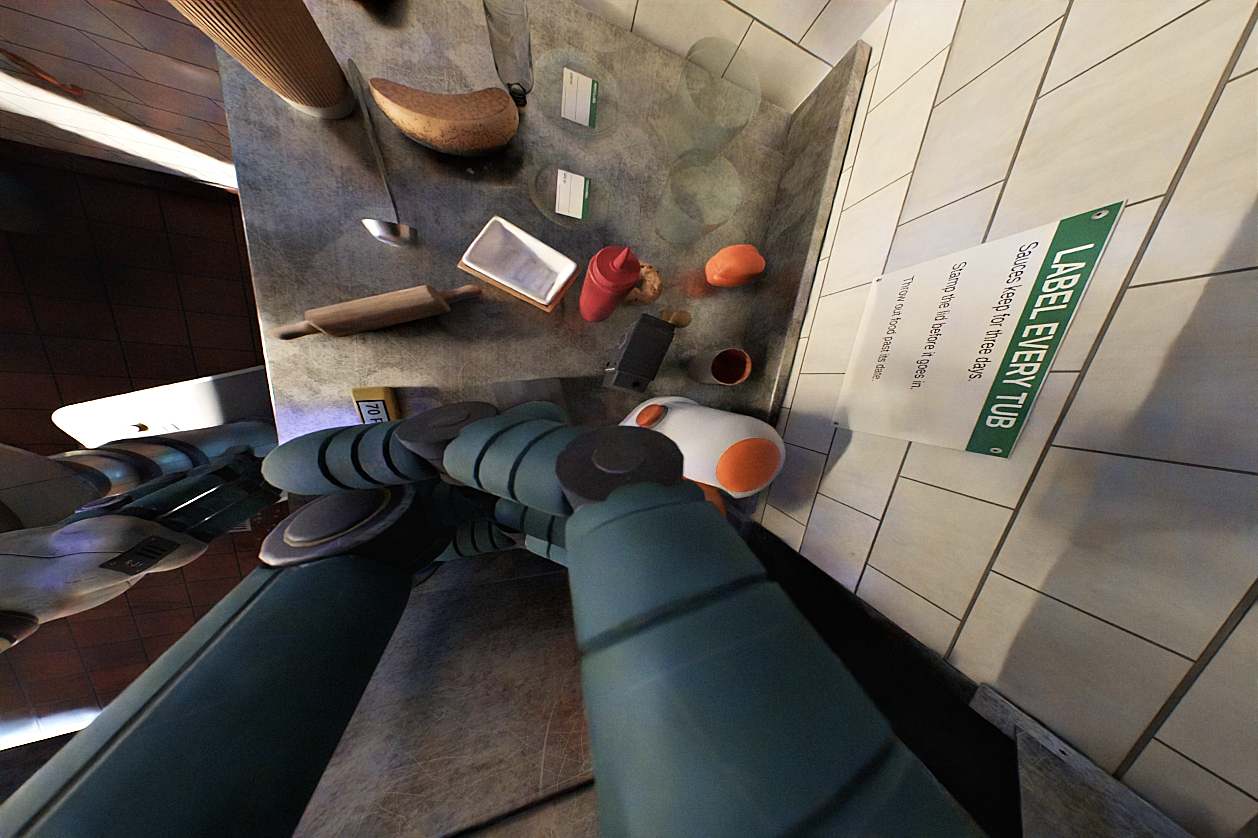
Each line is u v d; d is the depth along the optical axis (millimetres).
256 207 278
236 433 680
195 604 1053
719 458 258
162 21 391
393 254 319
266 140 270
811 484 378
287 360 314
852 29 347
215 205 829
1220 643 145
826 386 366
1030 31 220
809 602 366
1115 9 185
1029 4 221
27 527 353
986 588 223
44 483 371
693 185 403
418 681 233
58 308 787
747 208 436
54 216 748
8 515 341
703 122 386
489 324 366
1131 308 174
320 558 65
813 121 383
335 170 289
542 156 340
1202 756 147
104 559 252
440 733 201
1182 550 155
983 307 232
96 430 682
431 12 282
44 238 751
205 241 840
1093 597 179
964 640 233
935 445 256
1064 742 184
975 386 233
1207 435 151
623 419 460
